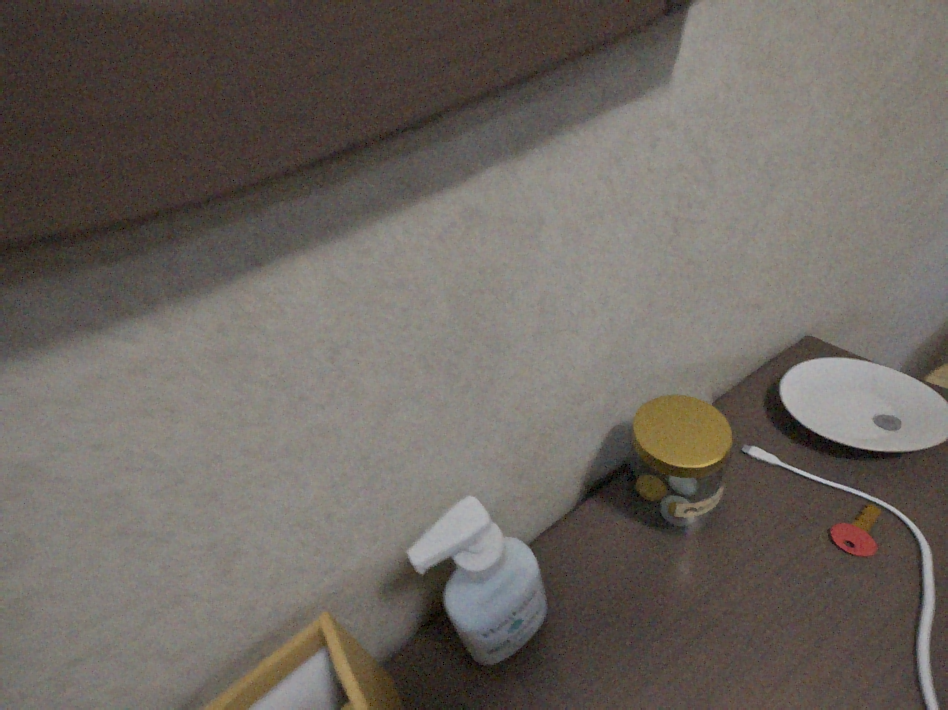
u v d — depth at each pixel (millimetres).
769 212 404
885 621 371
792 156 380
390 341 250
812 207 441
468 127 216
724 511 433
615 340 373
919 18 372
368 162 199
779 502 433
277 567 288
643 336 394
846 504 426
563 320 324
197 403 210
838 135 400
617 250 319
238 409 222
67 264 166
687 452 365
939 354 1044
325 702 311
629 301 357
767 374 533
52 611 228
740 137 332
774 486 443
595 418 419
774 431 483
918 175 519
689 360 464
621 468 504
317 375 236
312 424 249
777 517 424
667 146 296
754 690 349
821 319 606
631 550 421
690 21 259
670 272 368
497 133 226
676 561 409
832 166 421
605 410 421
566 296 313
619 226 308
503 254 264
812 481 443
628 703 351
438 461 324
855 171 447
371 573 344
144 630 258
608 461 477
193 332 195
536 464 401
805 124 367
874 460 450
